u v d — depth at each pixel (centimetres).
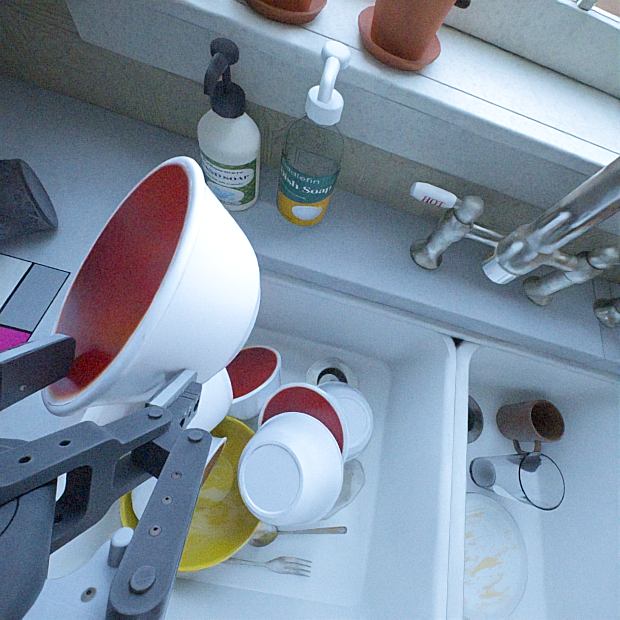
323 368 65.9
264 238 43.5
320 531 54.8
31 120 42.1
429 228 50.9
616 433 55.6
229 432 54.1
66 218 38.4
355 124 38.6
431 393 50.6
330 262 44.5
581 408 62.7
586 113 38.3
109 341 14.1
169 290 12.6
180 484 9.3
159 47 35.3
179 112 43.6
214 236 15.1
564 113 37.1
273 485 39.9
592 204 15.4
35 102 43.3
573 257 43.1
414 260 47.6
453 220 39.8
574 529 57.8
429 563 39.7
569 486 60.8
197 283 14.0
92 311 17.1
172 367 15.0
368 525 57.4
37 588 6.6
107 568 7.4
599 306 52.0
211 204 15.7
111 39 35.6
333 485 42.3
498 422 69.5
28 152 40.4
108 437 9.6
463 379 48.5
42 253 36.3
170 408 13.1
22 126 41.5
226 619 40.7
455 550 39.7
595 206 15.3
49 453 8.4
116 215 21.6
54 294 34.9
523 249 18.6
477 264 50.4
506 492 55.0
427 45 32.5
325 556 54.3
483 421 69.7
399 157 42.8
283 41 30.6
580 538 56.4
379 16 30.7
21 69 42.7
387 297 46.0
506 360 55.3
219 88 32.0
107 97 43.9
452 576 38.7
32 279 35.0
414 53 32.4
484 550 58.6
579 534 56.8
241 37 31.0
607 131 37.8
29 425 30.3
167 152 45.1
